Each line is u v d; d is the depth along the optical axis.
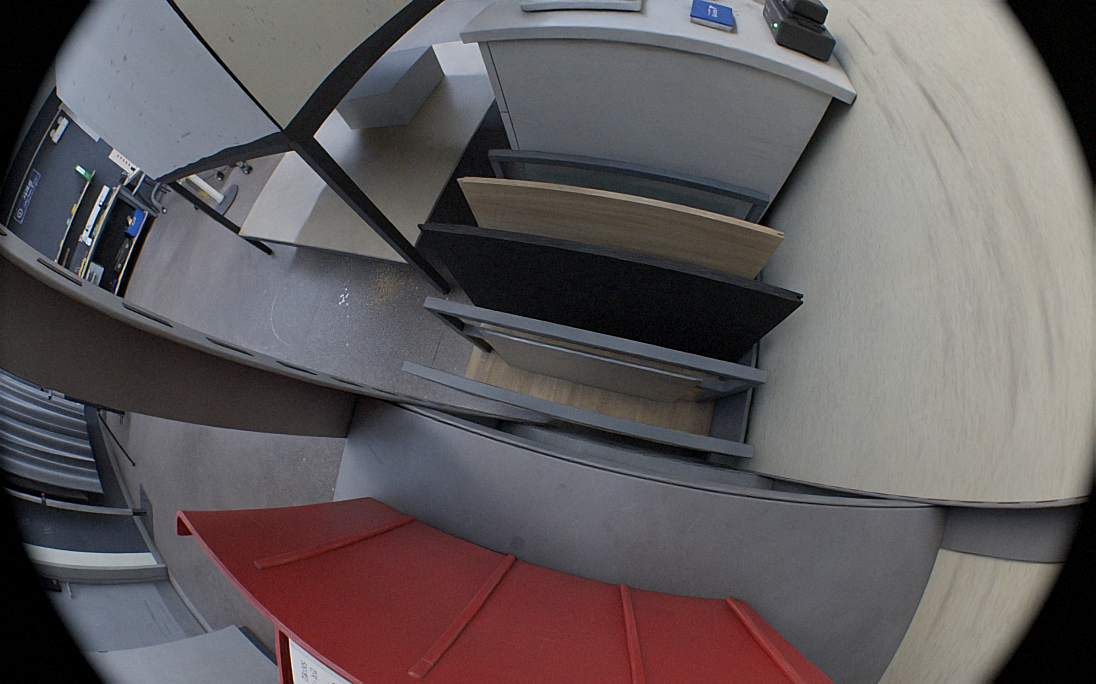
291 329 1.163
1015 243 0.071
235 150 0.432
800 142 0.425
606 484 0.162
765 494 0.151
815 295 0.436
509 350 0.713
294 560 0.077
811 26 0.254
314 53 0.351
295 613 0.054
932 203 0.175
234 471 1.029
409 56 0.985
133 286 1.819
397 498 0.174
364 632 0.061
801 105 0.359
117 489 1.025
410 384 1.023
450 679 0.054
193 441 1.112
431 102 1.092
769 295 0.416
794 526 0.138
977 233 0.116
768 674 0.060
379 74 0.978
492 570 0.132
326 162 0.495
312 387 0.158
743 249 0.515
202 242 1.546
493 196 0.583
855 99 0.287
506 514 0.164
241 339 1.208
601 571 0.149
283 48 0.292
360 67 0.466
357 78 0.474
